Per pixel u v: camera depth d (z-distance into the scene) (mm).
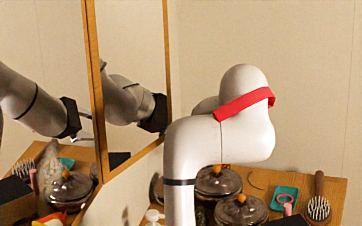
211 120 1162
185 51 1872
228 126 1152
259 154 1156
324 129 1854
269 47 1797
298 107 1848
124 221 1598
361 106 1793
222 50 1839
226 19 1797
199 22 1823
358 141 1840
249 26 1787
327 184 1798
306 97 1828
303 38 1758
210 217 1710
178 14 1830
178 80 1904
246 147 1148
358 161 1866
